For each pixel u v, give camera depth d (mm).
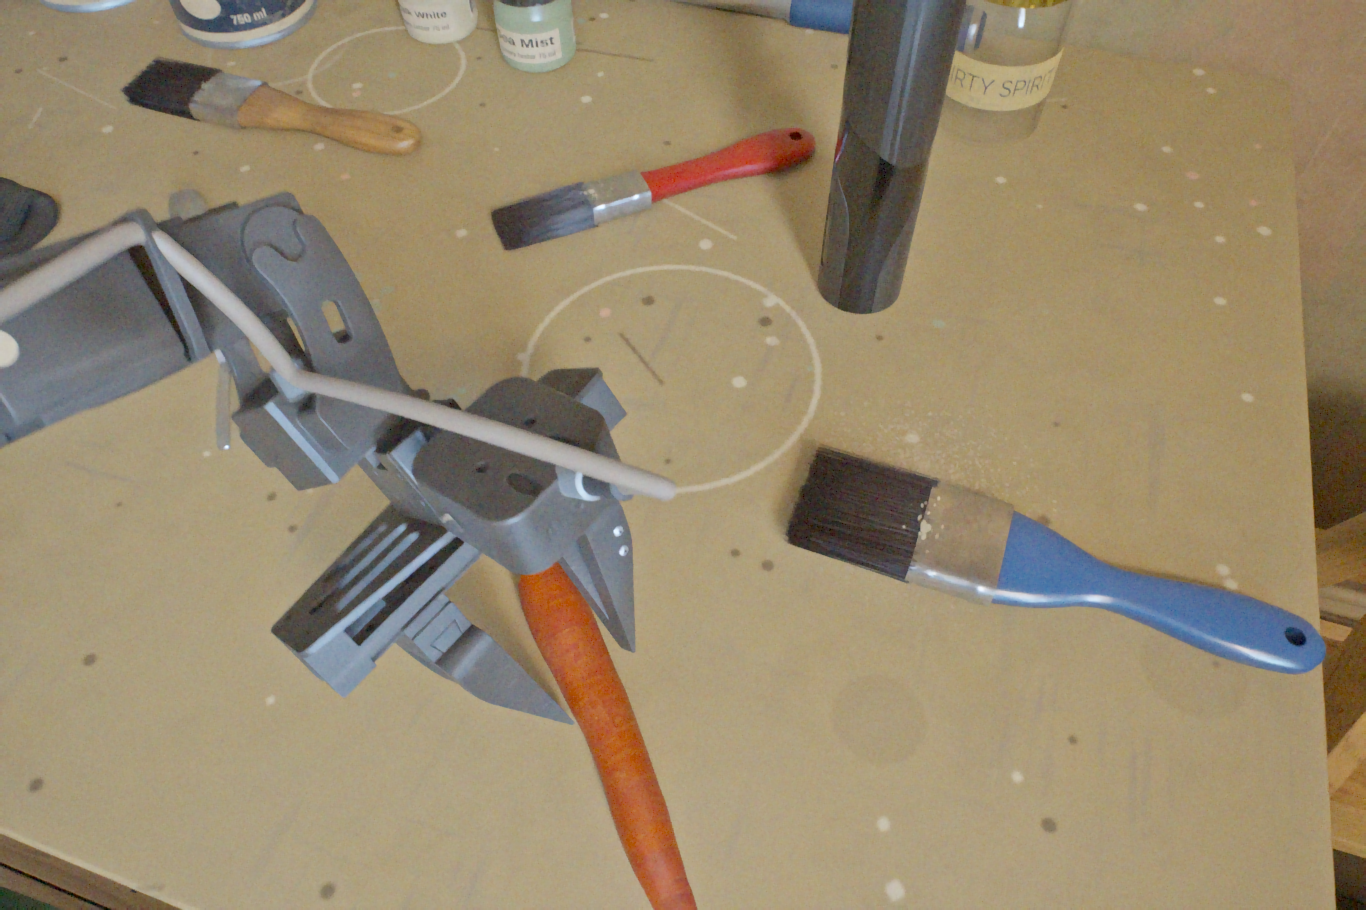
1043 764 394
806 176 622
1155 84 674
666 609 440
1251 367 518
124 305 246
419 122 667
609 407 384
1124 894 364
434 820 386
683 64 702
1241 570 445
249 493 483
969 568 428
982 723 405
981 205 602
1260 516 462
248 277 294
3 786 398
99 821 389
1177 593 420
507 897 368
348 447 306
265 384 342
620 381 522
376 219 607
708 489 479
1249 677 414
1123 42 722
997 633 429
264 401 307
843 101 459
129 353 245
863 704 411
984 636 428
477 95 684
